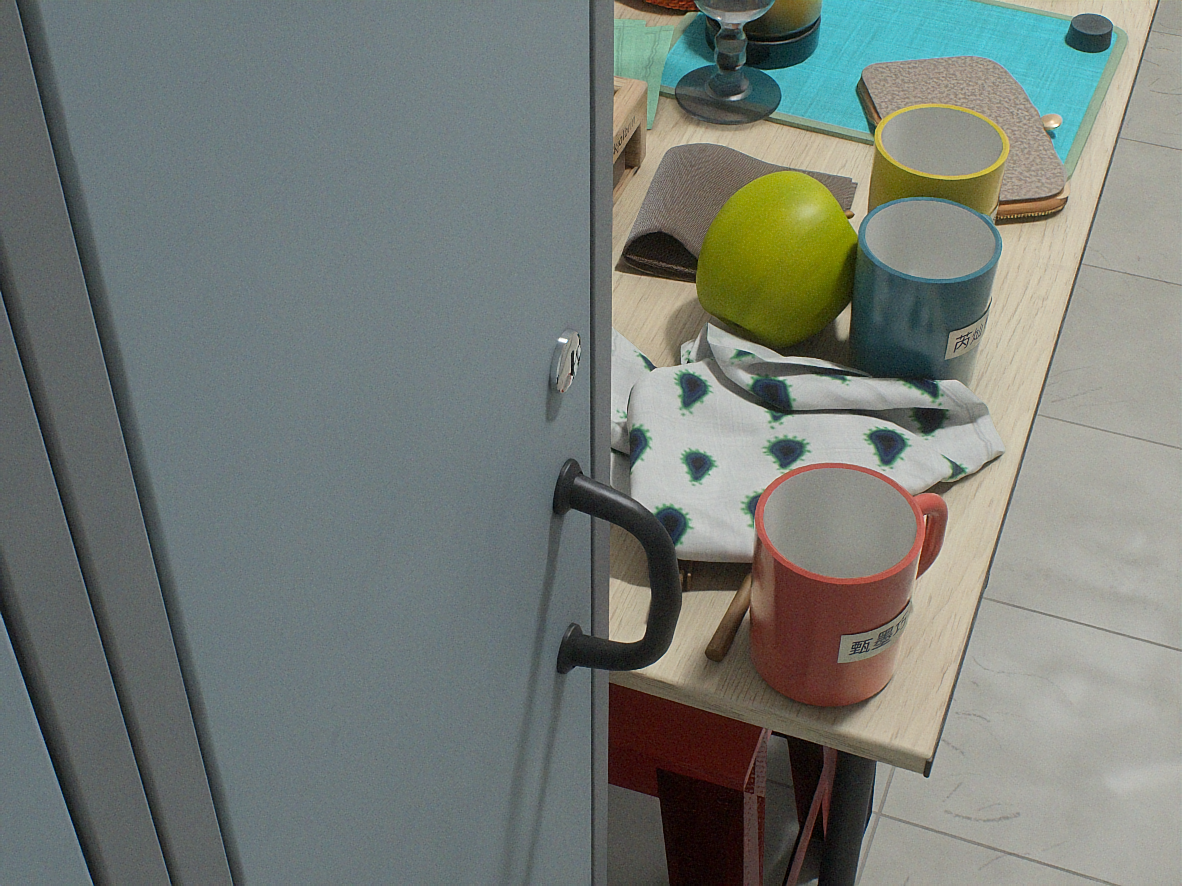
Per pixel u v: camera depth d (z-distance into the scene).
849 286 1.024
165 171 0.341
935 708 0.872
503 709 0.654
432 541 0.535
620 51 1.293
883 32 1.313
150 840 0.405
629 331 1.076
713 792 1.189
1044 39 1.306
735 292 1.012
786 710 0.871
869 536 0.881
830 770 1.541
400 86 0.433
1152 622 1.859
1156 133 2.501
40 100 0.299
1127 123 2.519
